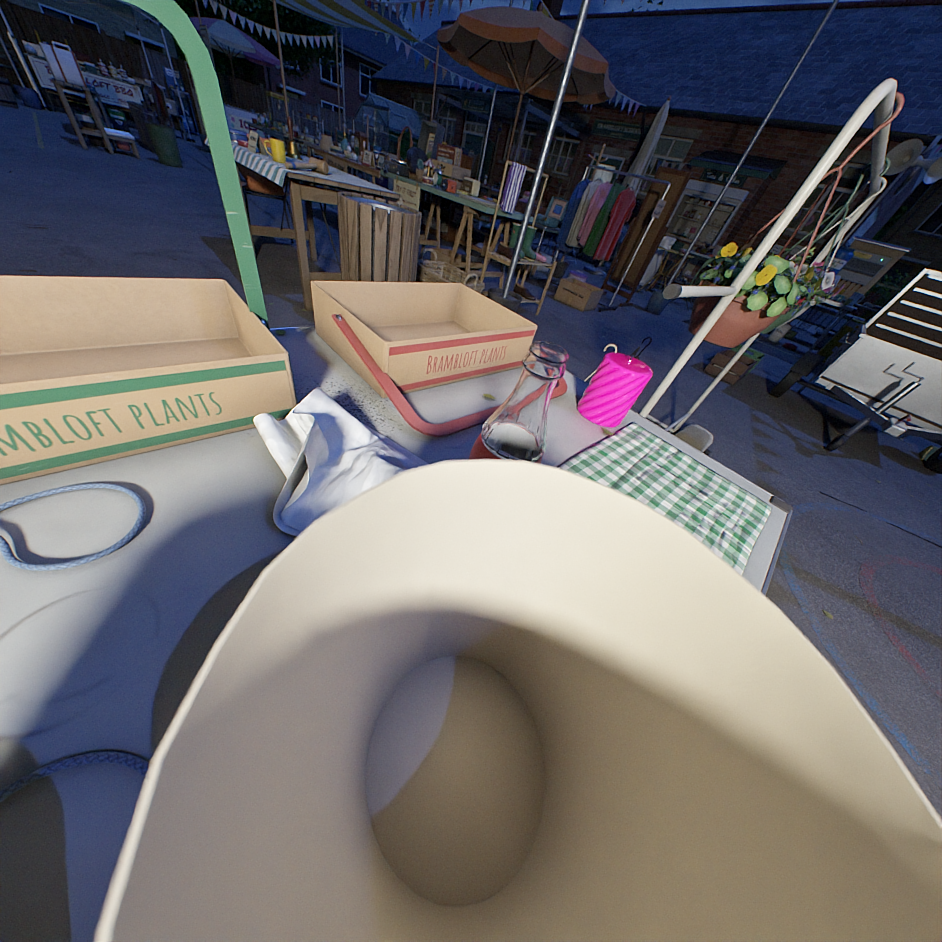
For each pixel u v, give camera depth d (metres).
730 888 0.094
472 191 3.360
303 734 0.101
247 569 0.226
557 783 0.168
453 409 0.433
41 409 0.219
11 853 0.128
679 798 0.117
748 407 2.756
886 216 8.537
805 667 0.098
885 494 2.108
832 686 0.093
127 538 0.219
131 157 5.000
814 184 0.654
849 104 5.996
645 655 0.140
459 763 0.174
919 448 2.939
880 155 0.864
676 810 0.116
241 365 0.281
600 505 0.138
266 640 0.081
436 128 3.363
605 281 4.890
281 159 1.888
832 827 0.084
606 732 0.152
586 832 0.140
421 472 0.119
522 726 0.191
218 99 0.246
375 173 3.643
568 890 0.128
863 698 1.020
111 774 0.147
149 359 0.364
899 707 1.026
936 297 2.678
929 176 4.171
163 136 4.940
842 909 0.076
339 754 0.130
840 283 6.474
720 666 0.117
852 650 1.148
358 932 0.097
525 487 0.141
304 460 0.275
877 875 0.075
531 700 0.196
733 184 6.833
